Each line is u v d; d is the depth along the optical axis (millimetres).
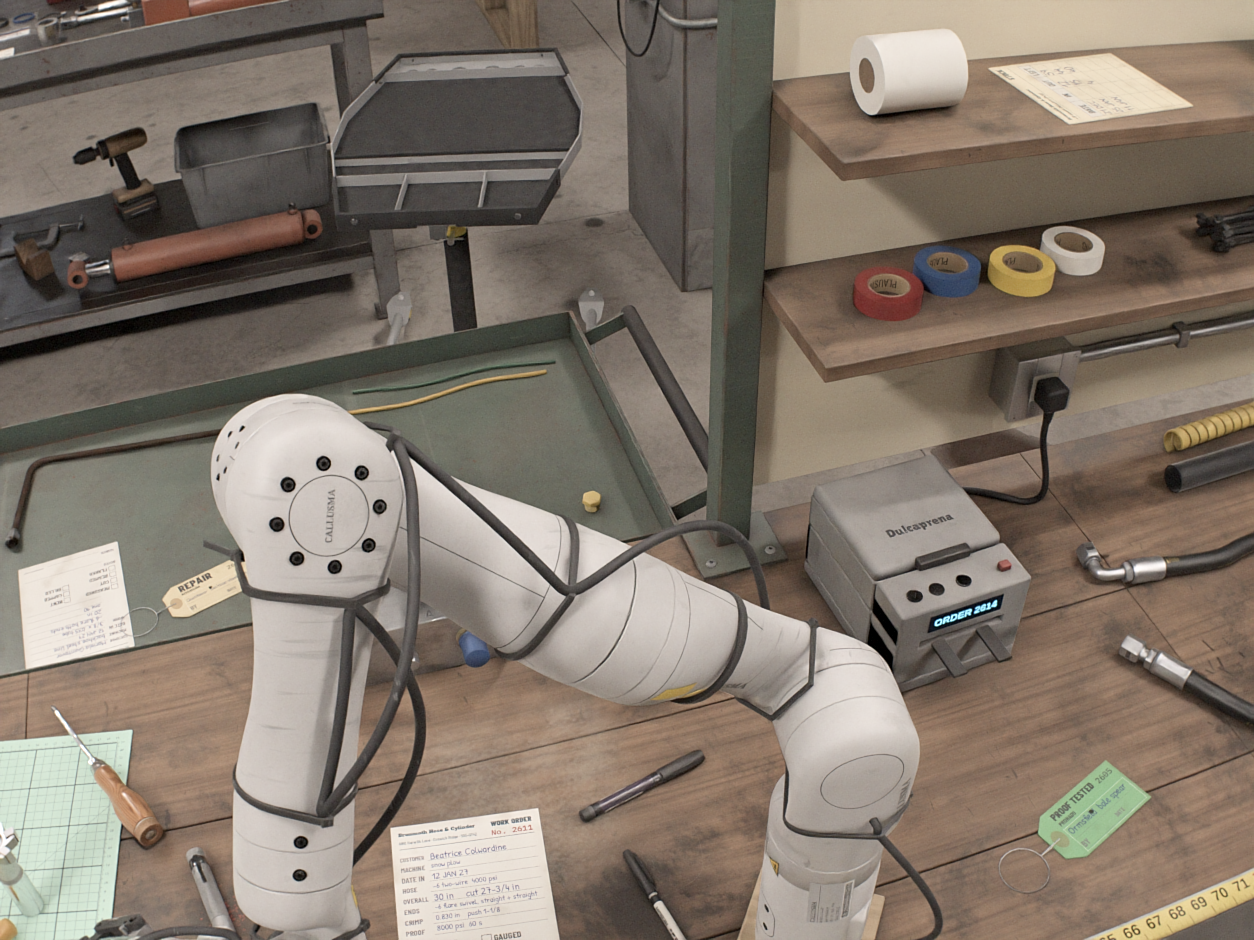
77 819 1176
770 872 977
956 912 1093
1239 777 1185
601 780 1218
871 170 1017
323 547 634
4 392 3260
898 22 1128
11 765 1224
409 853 1155
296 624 641
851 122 1062
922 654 1255
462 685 1311
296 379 1857
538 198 2390
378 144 2653
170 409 1822
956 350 1169
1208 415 1624
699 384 3200
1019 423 1511
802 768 848
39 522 1661
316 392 1865
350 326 3434
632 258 3660
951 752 1230
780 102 1101
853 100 1096
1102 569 1386
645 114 3485
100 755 1236
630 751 1244
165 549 1617
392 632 1272
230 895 1119
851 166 1009
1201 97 1121
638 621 749
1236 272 1258
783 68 1127
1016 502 1496
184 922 1096
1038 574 1411
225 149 3608
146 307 3227
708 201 3337
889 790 868
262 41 2886
